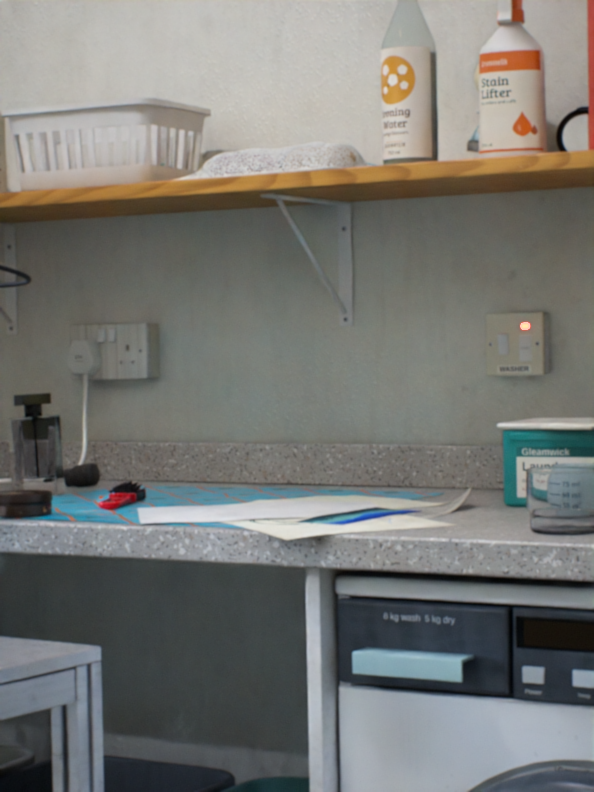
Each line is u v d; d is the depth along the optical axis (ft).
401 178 7.783
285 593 9.164
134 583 9.612
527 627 6.500
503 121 7.770
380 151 8.820
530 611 6.506
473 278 8.605
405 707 6.770
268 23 9.100
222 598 9.348
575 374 8.373
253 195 8.380
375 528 6.829
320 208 8.992
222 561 6.926
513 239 8.499
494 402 8.574
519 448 7.579
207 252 9.321
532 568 6.308
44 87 9.787
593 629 6.379
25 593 9.966
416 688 6.811
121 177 8.664
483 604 6.950
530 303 8.469
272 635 9.210
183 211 9.293
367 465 8.846
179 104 8.764
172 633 9.505
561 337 8.400
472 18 8.562
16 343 9.938
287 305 9.102
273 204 8.946
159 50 9.421
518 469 7.584
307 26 8.993
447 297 8.673
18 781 8.912
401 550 6.553
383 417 8.862
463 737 6.659
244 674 9.299
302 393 9.077
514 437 7.581
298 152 8.195
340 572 6.953
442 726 6.698
